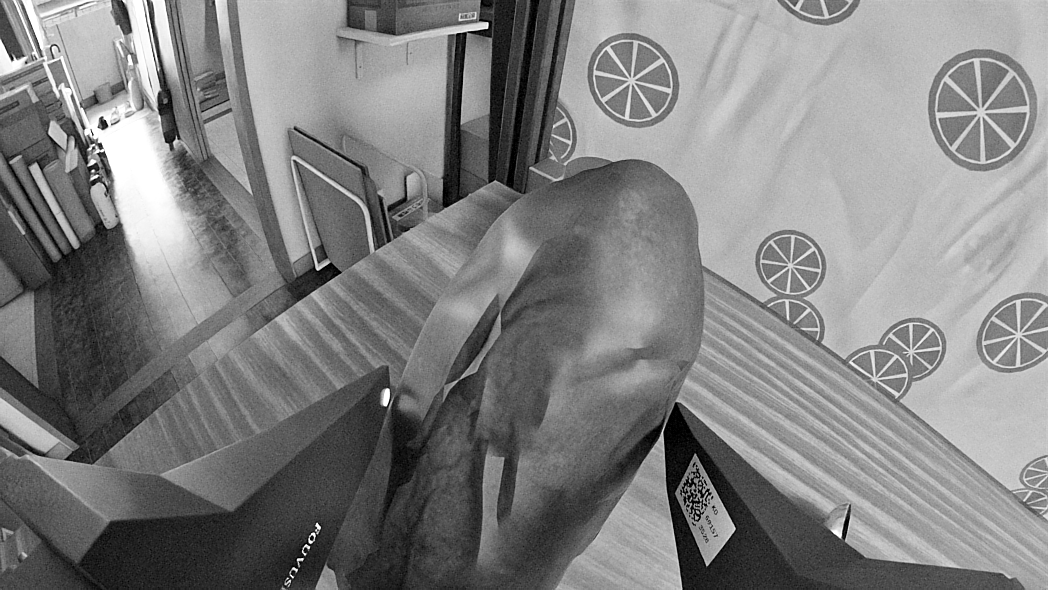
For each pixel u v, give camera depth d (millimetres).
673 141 260
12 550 82
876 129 163
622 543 163
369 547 80
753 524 55
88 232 1197
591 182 88
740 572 54
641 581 150
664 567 154
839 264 221
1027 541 129
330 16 794
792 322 267
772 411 218
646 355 81
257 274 1175
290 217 1057
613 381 79
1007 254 127
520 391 77
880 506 169
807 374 241
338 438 73
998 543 133
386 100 1112
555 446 77
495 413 78
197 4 1952
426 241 285
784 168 218
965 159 128
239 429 173
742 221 258
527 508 75
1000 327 143
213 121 1950
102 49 2411
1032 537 130
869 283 210
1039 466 135
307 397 194
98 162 1327
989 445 167
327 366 208
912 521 158
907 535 152
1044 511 135
